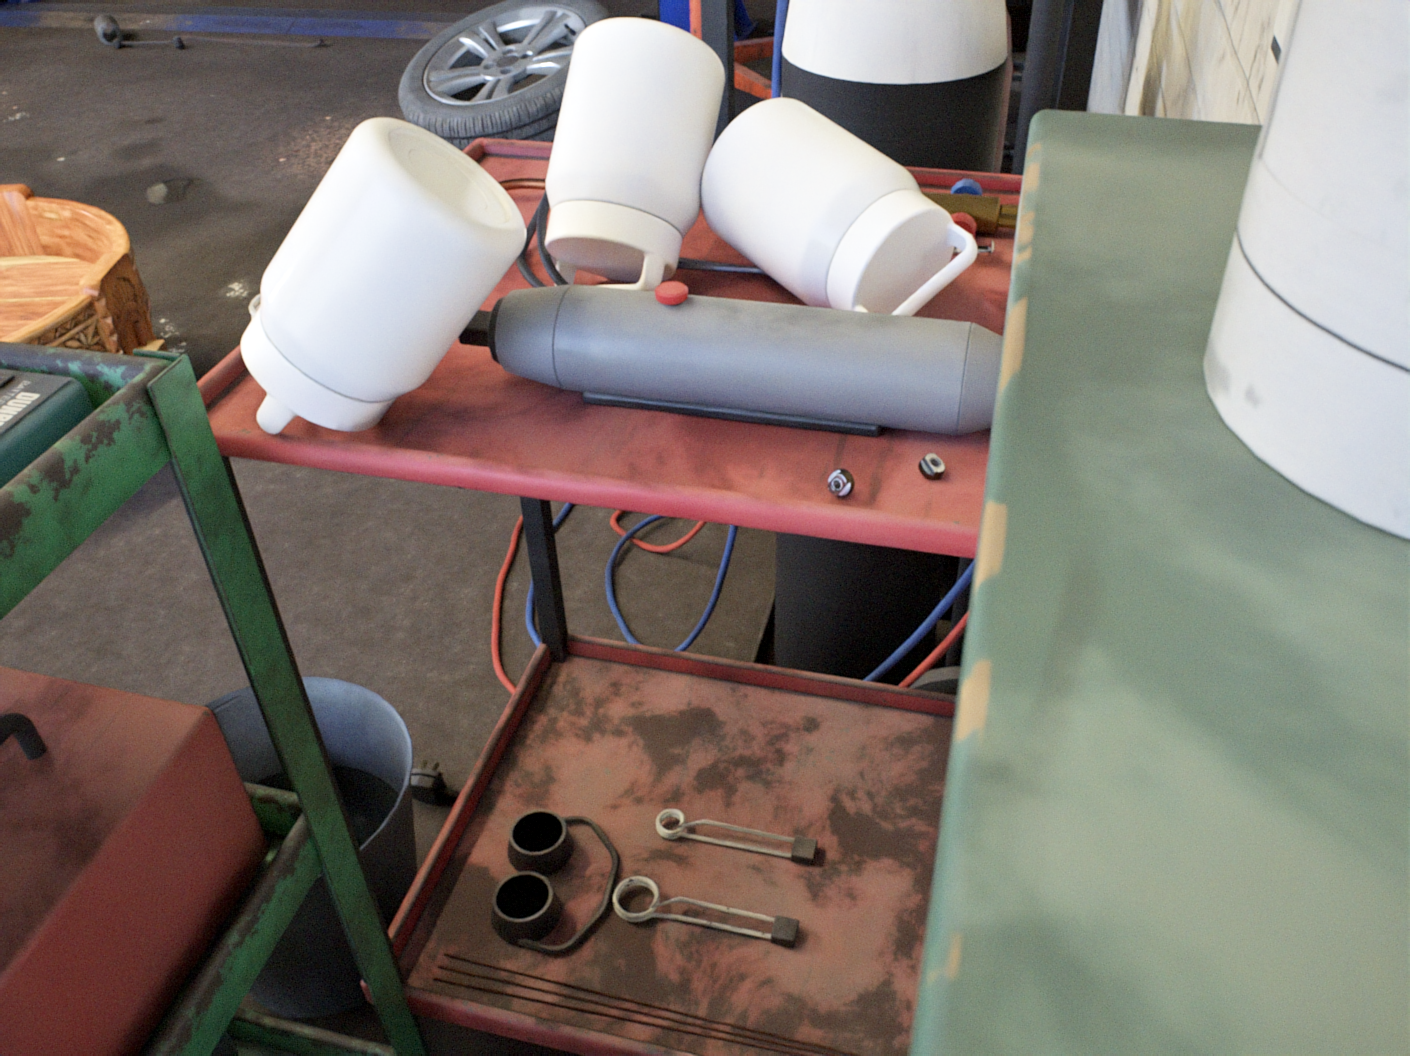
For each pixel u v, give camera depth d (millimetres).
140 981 676
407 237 561
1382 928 117
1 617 500
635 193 716
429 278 575
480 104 2860
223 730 1229
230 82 3777
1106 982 114
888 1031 978
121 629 1702
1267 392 178
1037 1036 110
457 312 602
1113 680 146
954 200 830
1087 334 215
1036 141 295
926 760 1209
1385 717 140
